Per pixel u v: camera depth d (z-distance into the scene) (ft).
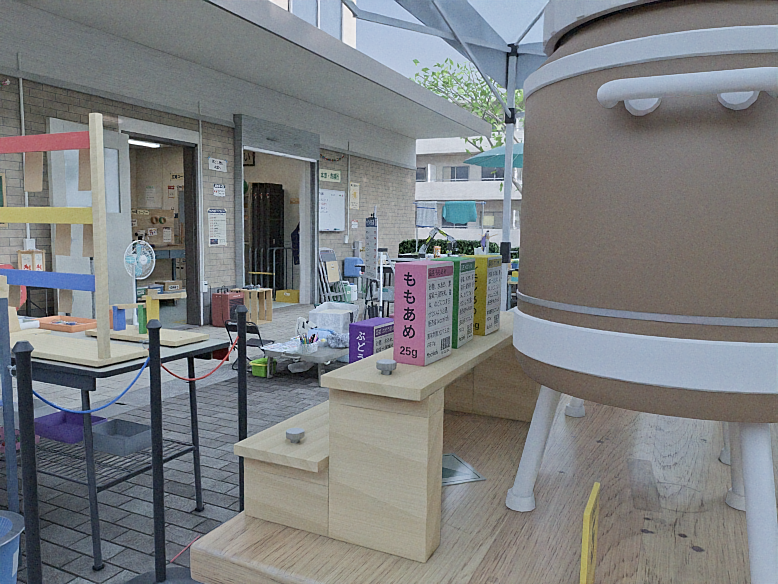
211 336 20.735
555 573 1.486
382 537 1.565
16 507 6.644
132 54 19.362
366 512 1.579
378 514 1.564
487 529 1.698
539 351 1.476
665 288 1.243
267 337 20.721
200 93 22.140
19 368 4.727
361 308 28.477
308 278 29.475
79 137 6.140
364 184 33.803
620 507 1.846
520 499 1.805
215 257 23.373
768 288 1.195
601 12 1.342
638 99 1.224
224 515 7.991
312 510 1.653
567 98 1.369
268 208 30.736
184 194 22.508
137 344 7.525
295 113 27.522
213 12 16.588
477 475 2.059
